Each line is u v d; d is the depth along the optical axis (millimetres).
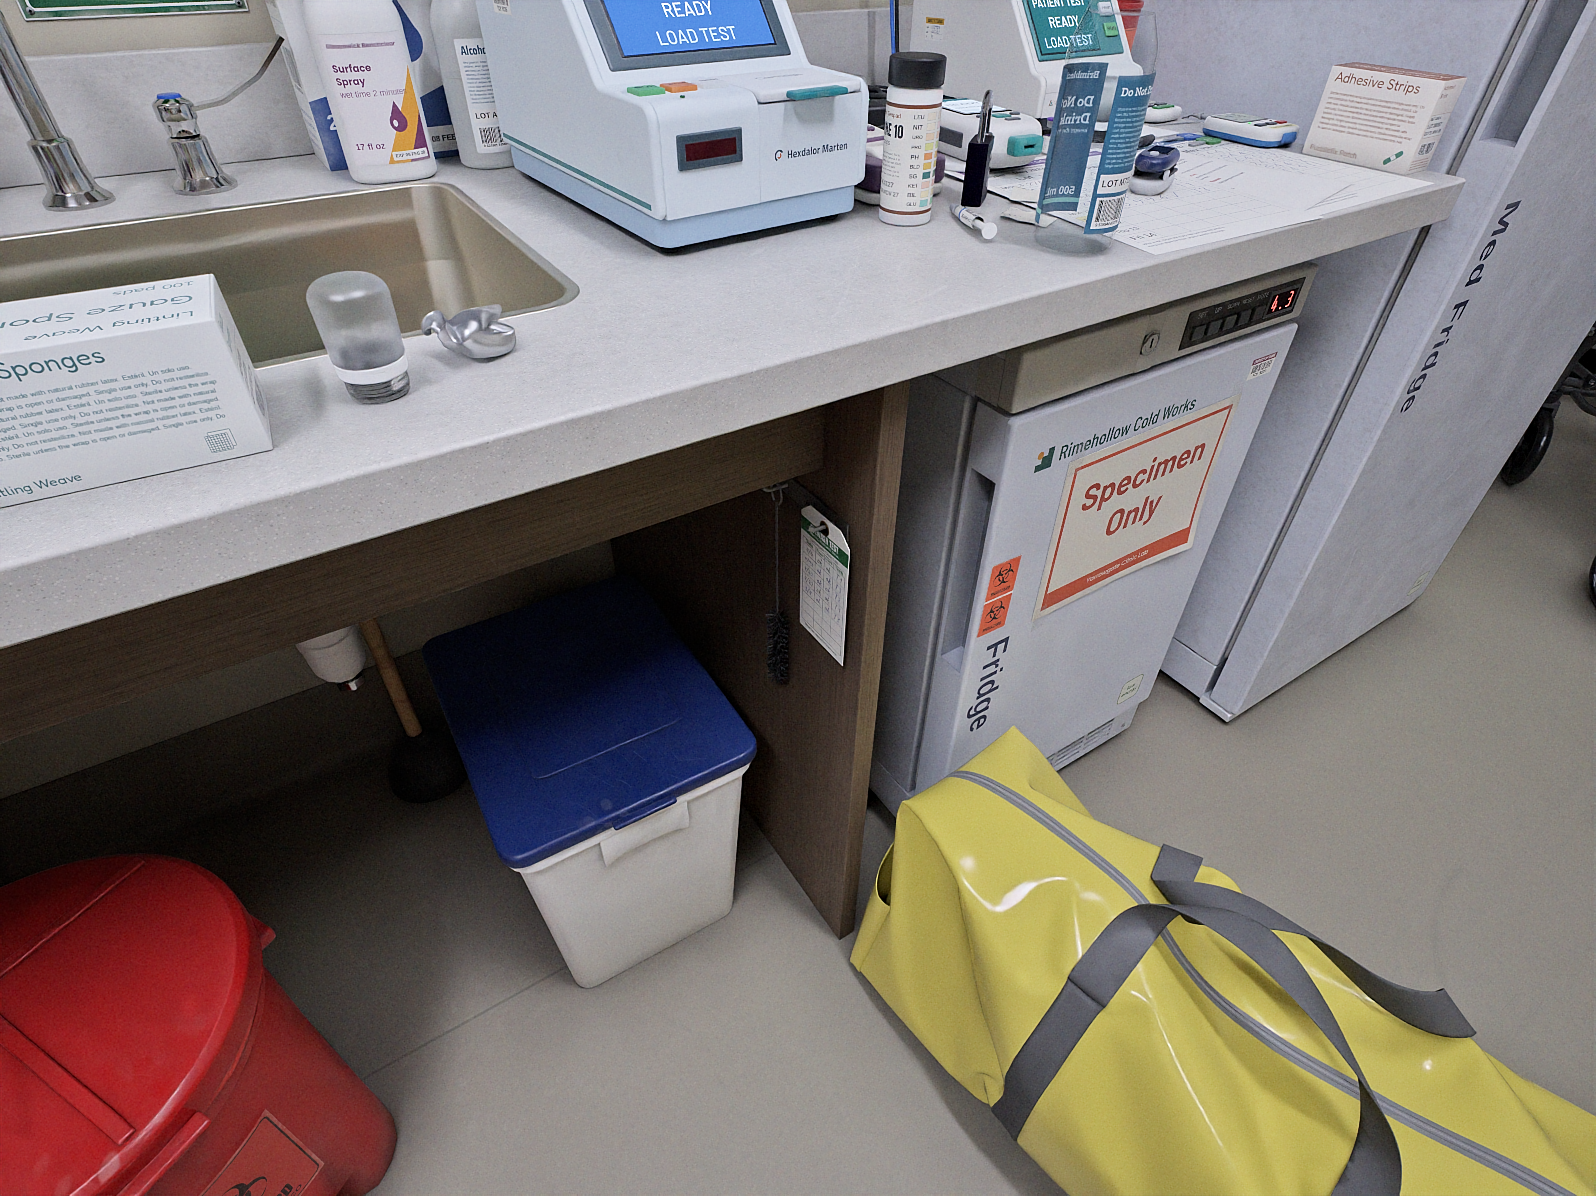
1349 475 1111
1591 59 827
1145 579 1092
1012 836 871
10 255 681
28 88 692
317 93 806
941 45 1058
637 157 614
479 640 1050
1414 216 844
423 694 1385
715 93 614
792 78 662
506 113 785
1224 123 980
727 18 678
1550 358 1276
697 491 667
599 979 1071
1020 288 610
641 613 1092
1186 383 884
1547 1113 718
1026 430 776
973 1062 930
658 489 645
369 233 810
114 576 376
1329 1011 706
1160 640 1234
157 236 725
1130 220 737
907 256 662
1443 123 859
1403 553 1420
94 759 1149
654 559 1245
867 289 605
